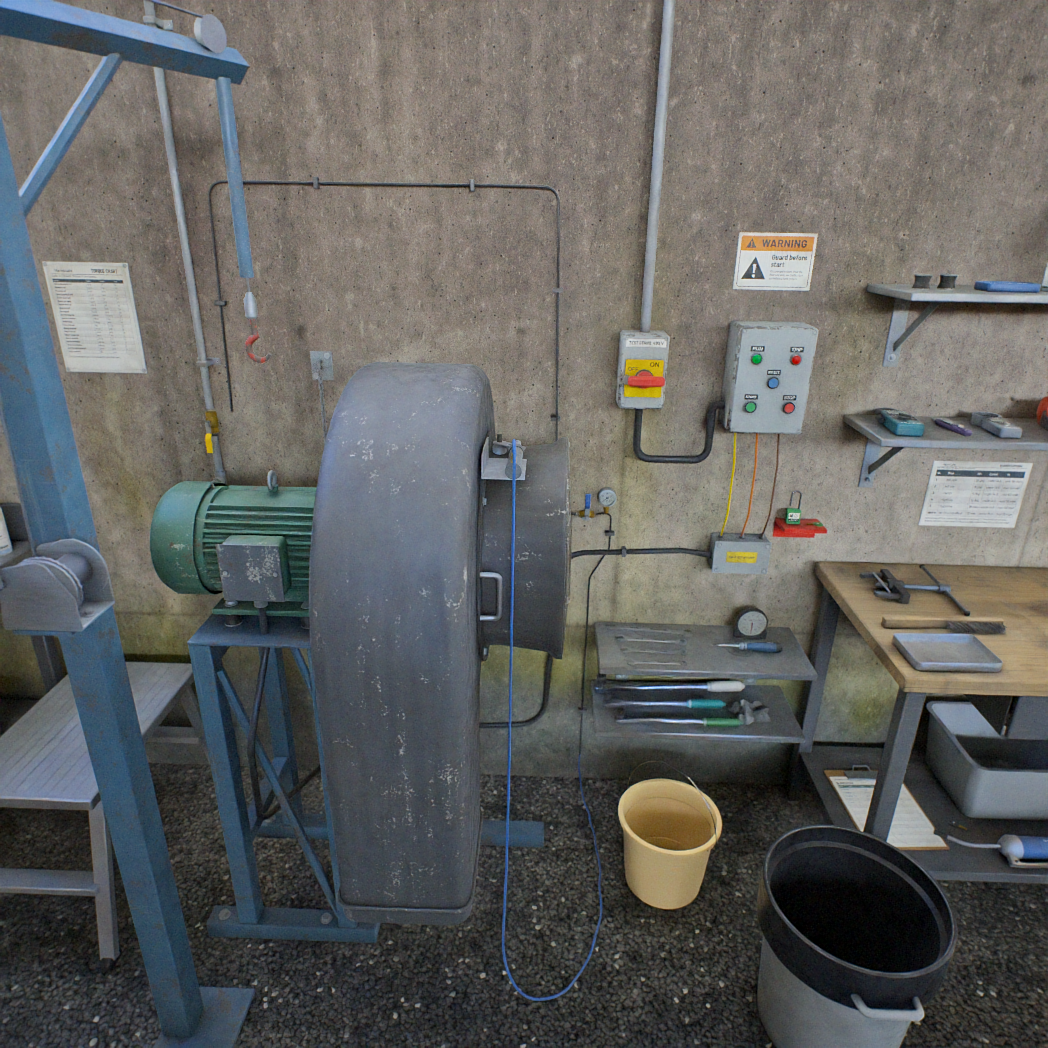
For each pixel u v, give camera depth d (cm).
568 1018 180.8
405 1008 182.4
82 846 227.7
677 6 171.2
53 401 119.5
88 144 186.4
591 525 221.7
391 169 186.3
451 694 131.5
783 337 186.3
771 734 217.6
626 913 208.6
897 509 216.6
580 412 208.6
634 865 207.2
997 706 175.8
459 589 127.8
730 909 210.3
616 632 227.8
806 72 175.4
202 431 214.4
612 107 179.5
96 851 186.7
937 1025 180.6
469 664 139.8
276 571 158.8
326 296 198.7
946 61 173.6
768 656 216.5
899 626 185.0
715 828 197.5
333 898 195.8
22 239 111.5
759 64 175.1
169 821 237.6
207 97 181.5
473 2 172.2
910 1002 150.1
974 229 187.2
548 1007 183.2
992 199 184.5
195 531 164.0
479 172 185.9
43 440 118.3
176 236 194.1
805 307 195.8
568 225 190.0
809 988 158.9
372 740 135.7
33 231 194.8
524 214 189.3
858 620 190.7
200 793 249.4
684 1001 185.2
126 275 198.0
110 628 136.9
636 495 217.6
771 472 213.6
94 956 194.0
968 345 198.2
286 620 174.0
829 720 245.8
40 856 223.9
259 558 157.8
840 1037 159.4
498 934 201.8
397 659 128.5
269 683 210.1
